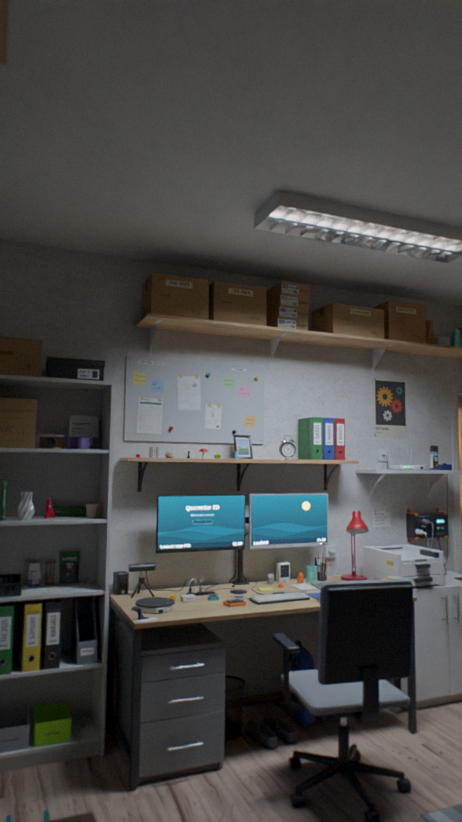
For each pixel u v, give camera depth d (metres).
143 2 1.562
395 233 2.963
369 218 2.806
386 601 2.489
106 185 2.598
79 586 3.098
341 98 1.963
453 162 2.369
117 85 1.907
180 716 2.750
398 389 4.198
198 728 2.778
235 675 3.558
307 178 2.515
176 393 3.548
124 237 3.197
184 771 2.768
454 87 1.899
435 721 3.371
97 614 3.183
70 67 1.823
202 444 3.599
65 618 3.193
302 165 2.406
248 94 1.947
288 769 2.824
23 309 3.262
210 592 3.259
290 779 2.735
